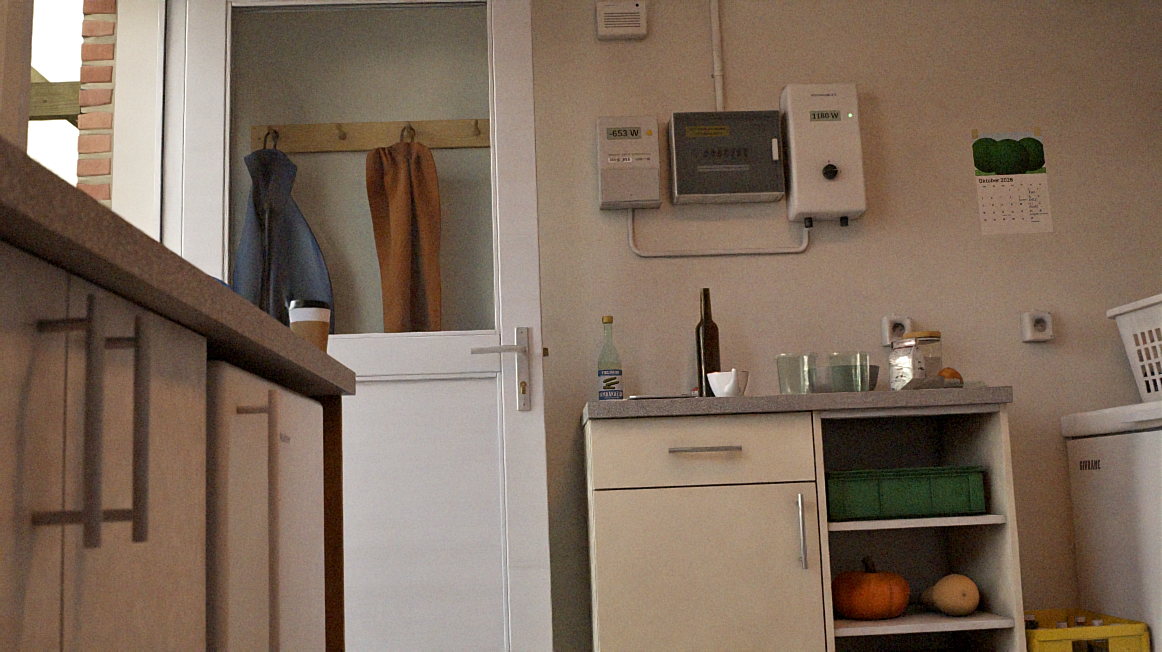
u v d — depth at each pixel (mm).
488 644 2797
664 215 3219
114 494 890
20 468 727
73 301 822
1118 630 2668
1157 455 2642
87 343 758
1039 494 3139
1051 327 3151
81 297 837
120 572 896
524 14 3017
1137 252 3247
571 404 3135
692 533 2635
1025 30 3334
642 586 2615
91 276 845
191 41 2963
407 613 2798
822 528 2646
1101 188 3271
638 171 3150
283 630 1387
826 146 3138
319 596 1619
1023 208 3254
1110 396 3185
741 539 2637
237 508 1198
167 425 1025
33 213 674
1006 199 3256
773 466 2663
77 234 741
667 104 3266
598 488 2643
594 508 2636
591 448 2657
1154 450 2655
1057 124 3295
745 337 3176
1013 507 2667
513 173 2953
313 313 1798
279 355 1335
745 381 2802
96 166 3028
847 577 2797
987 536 2795
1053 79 3314
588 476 2819
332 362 1667
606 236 3205
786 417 2680
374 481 2840
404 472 2847
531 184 2952
